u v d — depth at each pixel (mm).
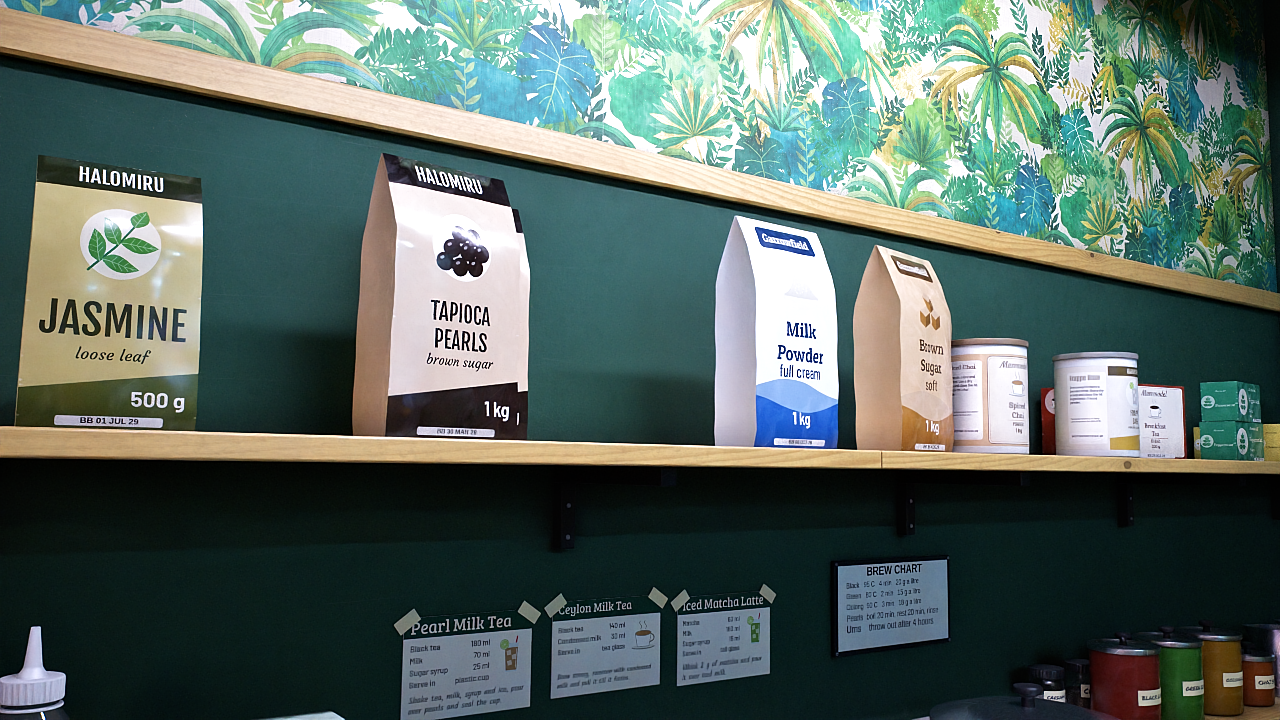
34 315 832
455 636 1246
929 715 1715
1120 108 2196
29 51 1019
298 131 1184
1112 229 2143
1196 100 2386
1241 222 2467
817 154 1663
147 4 1101
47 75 1042
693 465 1153
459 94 1305
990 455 1454
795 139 1637
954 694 1755
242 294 1135
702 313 1503
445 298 1041
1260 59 2588
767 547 1541
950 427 1502
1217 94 2446
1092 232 2099
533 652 1306
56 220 848
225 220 1130
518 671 1290
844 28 1722
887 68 1776
